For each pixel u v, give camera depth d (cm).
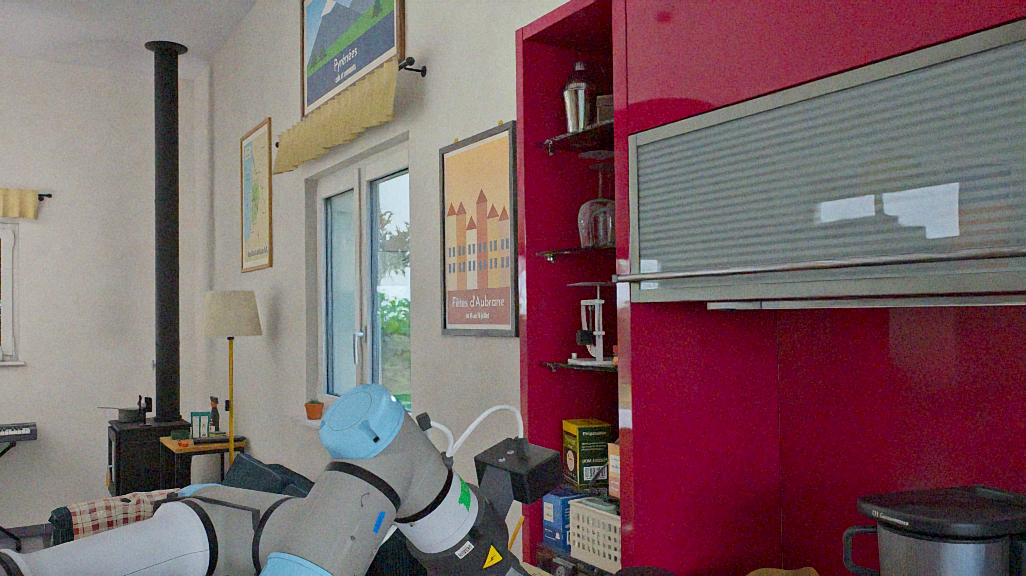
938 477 128.1
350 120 317.9
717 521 145.5
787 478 152.7
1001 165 95.1
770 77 111.3
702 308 144.9
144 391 601.3
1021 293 93.1
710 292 120.7
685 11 125.1
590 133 156.4
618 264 138.6
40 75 571.3
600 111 148.4
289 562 53.2
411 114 294.1
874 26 98.0
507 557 67.4
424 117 285.1
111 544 53.0
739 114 115.9
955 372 125.8
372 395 60.1
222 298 425.5
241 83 502.2
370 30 323.4
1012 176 117.2
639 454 136.3
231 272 524.0
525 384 163.2
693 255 124.0
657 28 130.4
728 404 147.7
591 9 148.1
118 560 52.5
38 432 565.1
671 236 138.9
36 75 570.0
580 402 169.5
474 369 254.9
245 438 487.3
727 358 147.8
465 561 64.8
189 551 56.6
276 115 438.3
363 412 59.0
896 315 134.1
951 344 126.4
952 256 85.7
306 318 396.6
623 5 137.5
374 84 301.5
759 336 152.4
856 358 140.4
